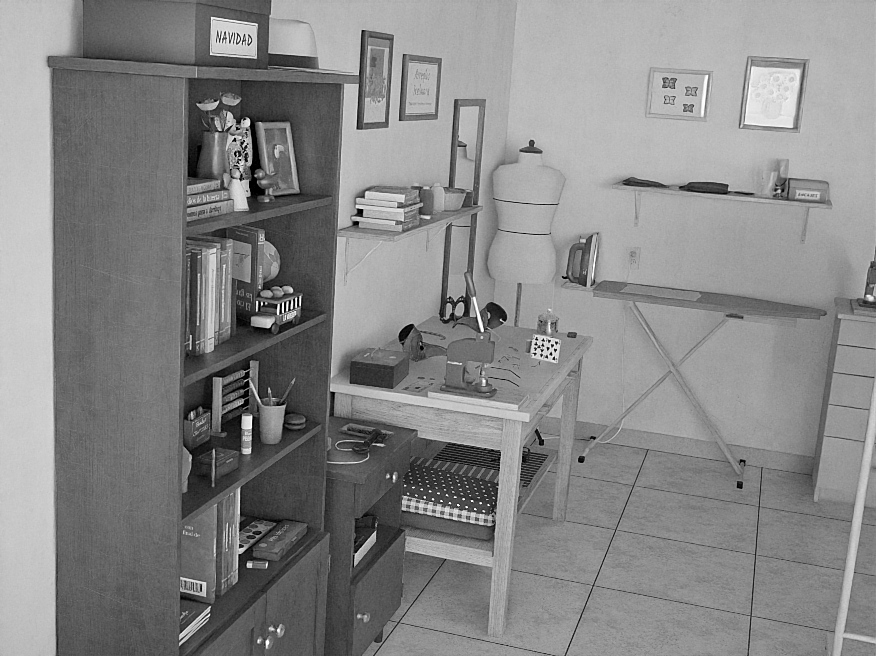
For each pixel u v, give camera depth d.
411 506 3.768
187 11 2.041
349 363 3.889
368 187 3.849
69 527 2.297
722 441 5.450
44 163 2.139
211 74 2.053
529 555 4.358
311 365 2.913
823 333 5.391
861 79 5.129
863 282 5.293
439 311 4.893
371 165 3.849
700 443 5.661
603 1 5.402
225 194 2.353
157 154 2.074
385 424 3.673
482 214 5.399
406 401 3.594
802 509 5.047
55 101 2.117
